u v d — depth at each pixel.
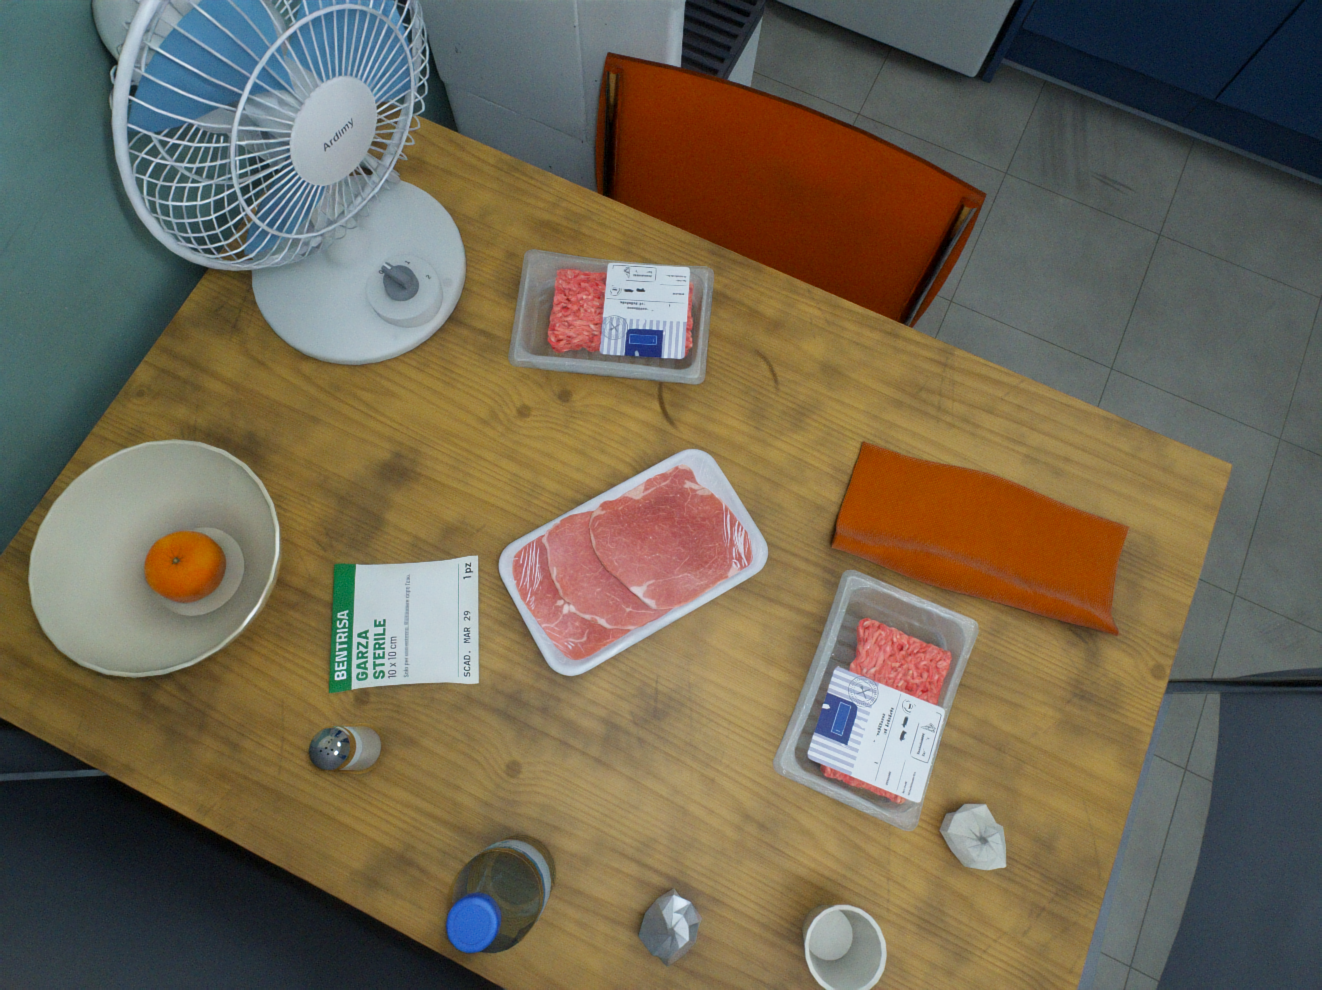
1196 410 1.663
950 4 1.695
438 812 0.737
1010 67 1.885
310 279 0.843
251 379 0.846
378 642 0.770
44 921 0.697
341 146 0.625
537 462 0.828
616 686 0.770
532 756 0.751
